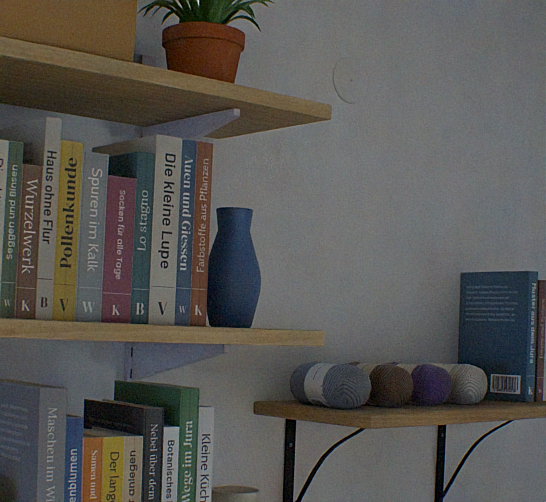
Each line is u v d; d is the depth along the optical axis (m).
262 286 1.810
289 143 1.858
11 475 1.304
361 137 1.971
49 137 1.278
